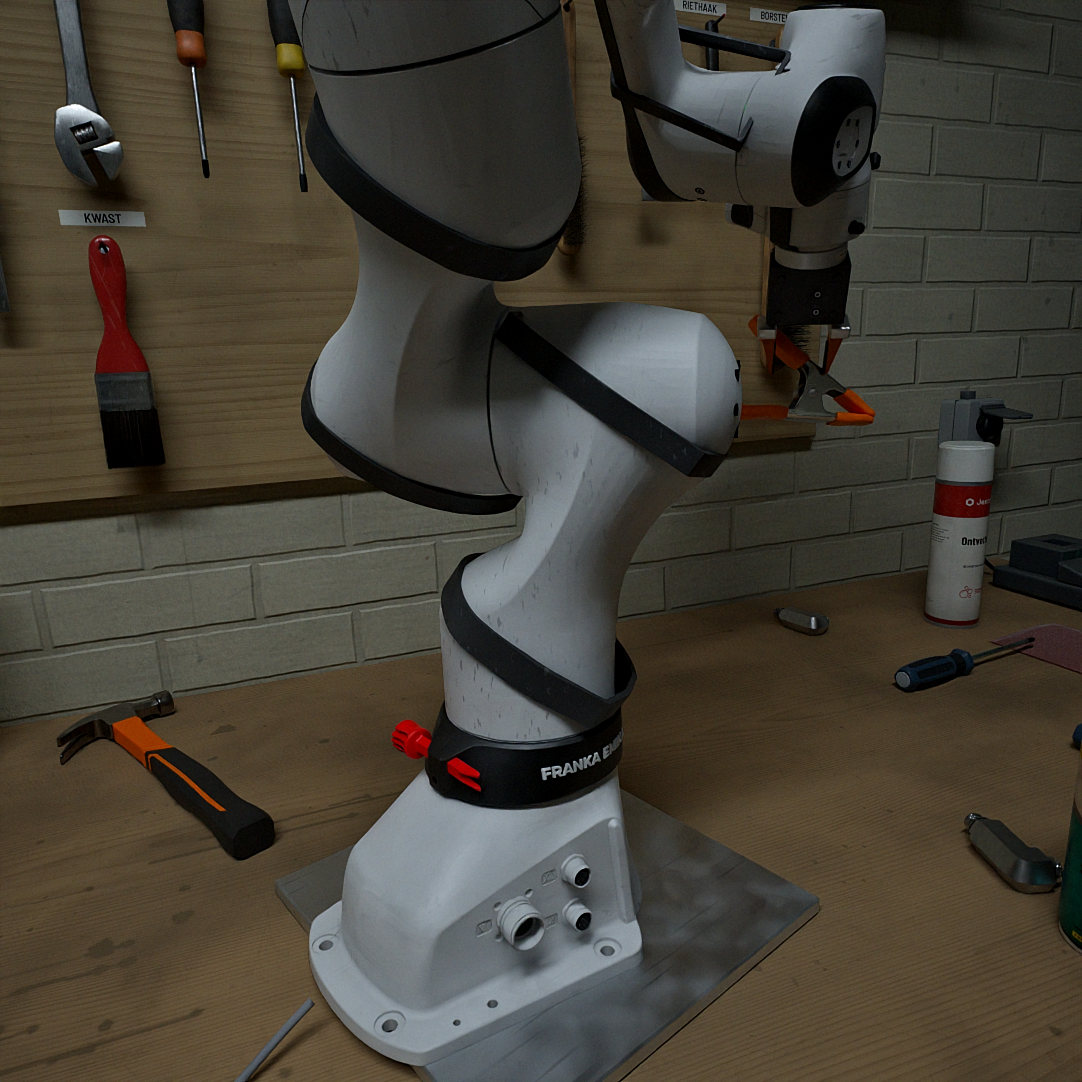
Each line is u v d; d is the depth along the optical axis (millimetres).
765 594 1195
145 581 875
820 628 1018
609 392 396
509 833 454
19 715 856
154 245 795
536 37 307
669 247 1000
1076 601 1077
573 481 414
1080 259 1290
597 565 440
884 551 1265
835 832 615
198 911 553
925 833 610
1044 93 1193
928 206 1157
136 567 869
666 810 653
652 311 418
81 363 793
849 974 477
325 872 571
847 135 586
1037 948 492
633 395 398
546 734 460
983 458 980
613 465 410
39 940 530
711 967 471
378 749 772
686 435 403
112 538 854
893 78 1091
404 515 966
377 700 882
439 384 410
